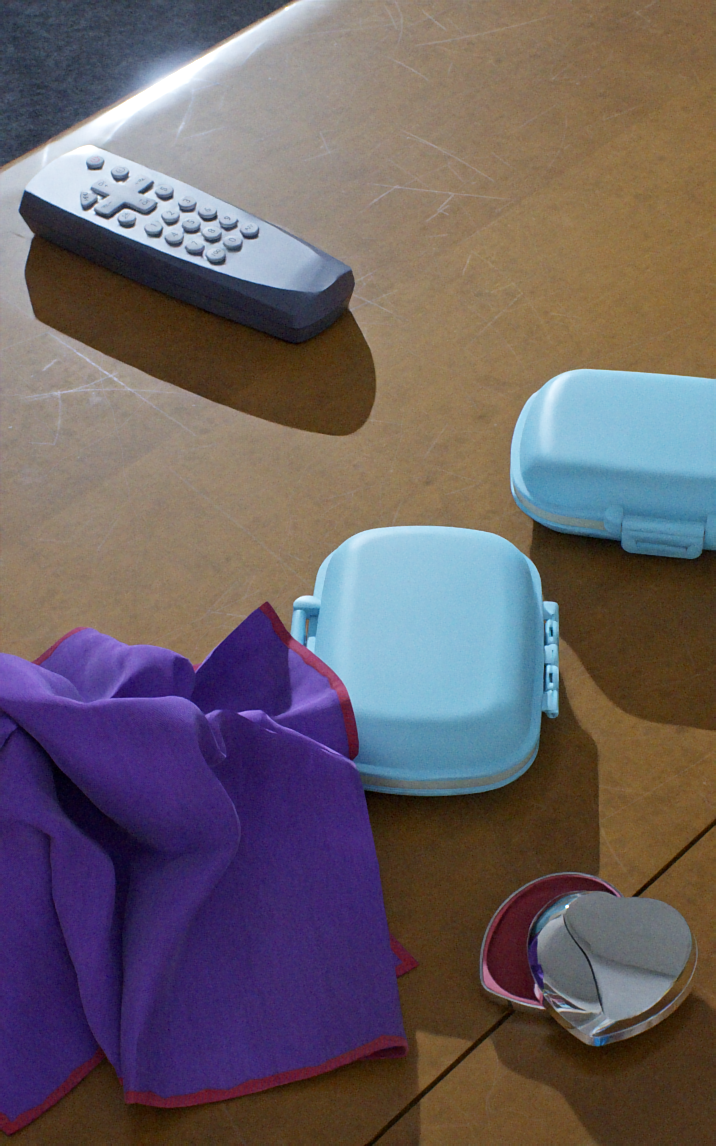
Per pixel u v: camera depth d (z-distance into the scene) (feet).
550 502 3.139
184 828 2.659
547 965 2.643
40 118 8.387
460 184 3.745
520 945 2.709
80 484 3.273
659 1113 2.562
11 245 3.653
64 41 8.729
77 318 3.526
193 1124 2.562
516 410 3.367
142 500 3.249
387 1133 2.550
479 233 3.656
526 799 2.870
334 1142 2.543
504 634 2.913
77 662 2.966
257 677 2.929
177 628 3.079
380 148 3.817
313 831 2.760
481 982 2.655
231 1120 2.564
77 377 3.432
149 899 2.635
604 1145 2.536
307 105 3.905
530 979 2.651
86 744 2.622
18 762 2.612
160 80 3.966
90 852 2.591
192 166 3.790
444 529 3.046
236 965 2.658
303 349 3.468
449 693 2.844
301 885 2.728
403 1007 2.663
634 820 2.845
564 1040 2.629
